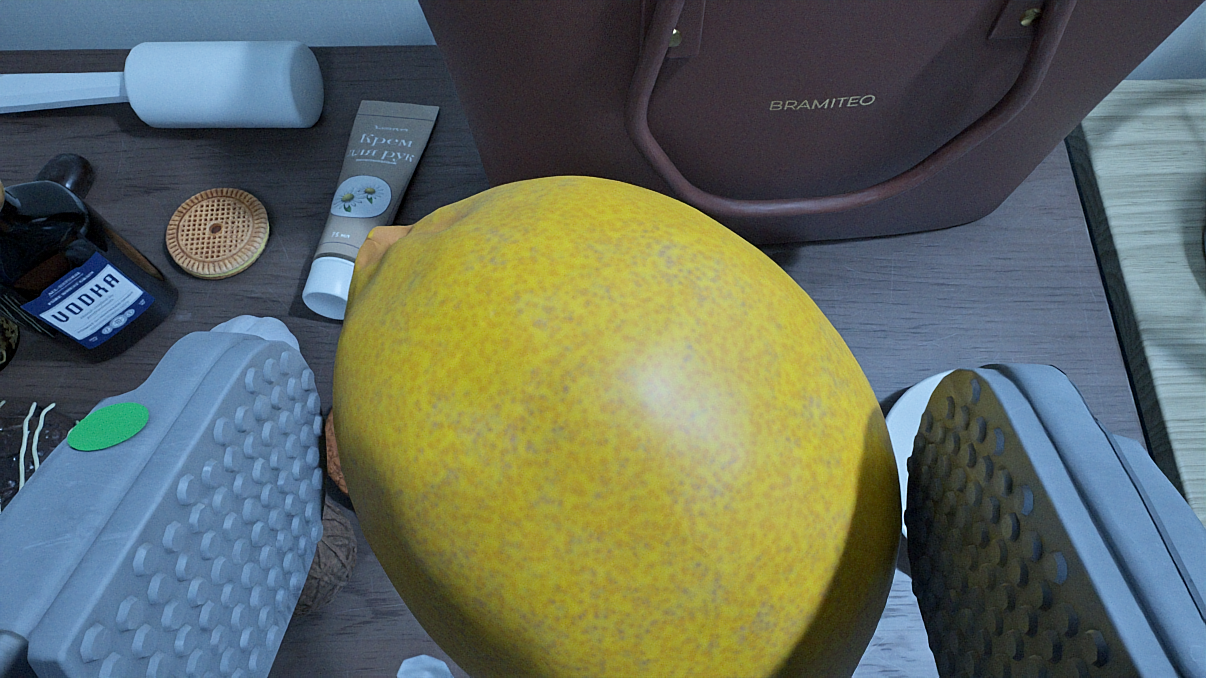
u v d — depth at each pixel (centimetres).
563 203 11.1
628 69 31.8
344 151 51.3
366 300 11.4
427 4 30.3
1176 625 6.8
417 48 54.4
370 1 53.6
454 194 50.1
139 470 8.0
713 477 9.5
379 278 11.5
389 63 53.9
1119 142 57.5
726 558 9.5
